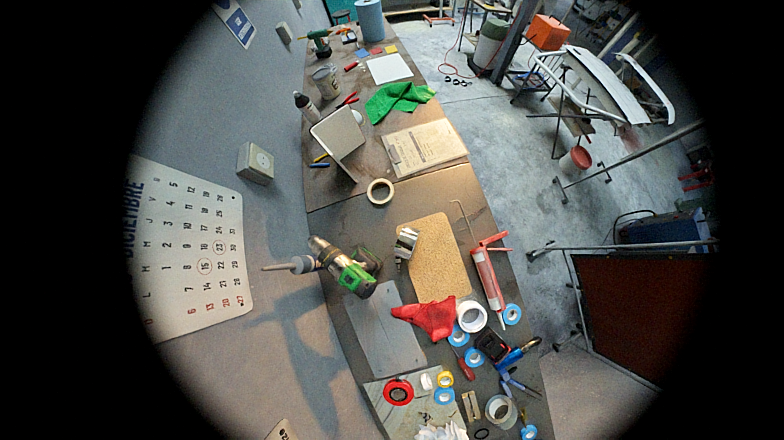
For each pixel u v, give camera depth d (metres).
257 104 0.385
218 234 0.222
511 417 0.332
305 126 0.665
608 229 1.503
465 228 0.569
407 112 0.681
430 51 2.088
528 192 1.572
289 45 0.614
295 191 0.542
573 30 2.880
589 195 1.593
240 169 0.292
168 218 0.137
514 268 1.405
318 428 0.228
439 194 0.598
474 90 1.881
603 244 1.462
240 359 0.177
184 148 0.171
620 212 1.559
